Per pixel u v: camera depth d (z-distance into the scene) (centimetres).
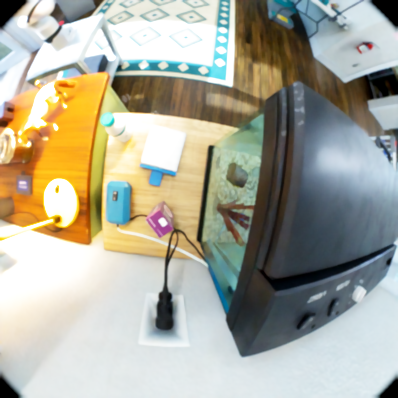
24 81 64.5
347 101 129.8
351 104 131.9
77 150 35.8
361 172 10.5
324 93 122.3
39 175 34.1
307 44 107.4
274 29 99.5
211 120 111.7
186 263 43.6
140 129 37.3
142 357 14.2
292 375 10.7
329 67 115.0
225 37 97.3
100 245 43.7
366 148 10.3
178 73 100.2
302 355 13.9
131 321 20.5
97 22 35.0
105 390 7.1
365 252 13.4
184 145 39.8
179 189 41.6
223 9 87.4
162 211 30.9
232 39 98.5
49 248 32.3
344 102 129.1
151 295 27.6
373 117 146.1
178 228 43.3
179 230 40.5
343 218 10.8
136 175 39.2
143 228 41.8
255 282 12.3
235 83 108.5
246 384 10.9
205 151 40.9
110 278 30.2
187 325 21.7
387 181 12.5
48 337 10.1
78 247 38.7
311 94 8.3
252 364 14.3
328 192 9.9
